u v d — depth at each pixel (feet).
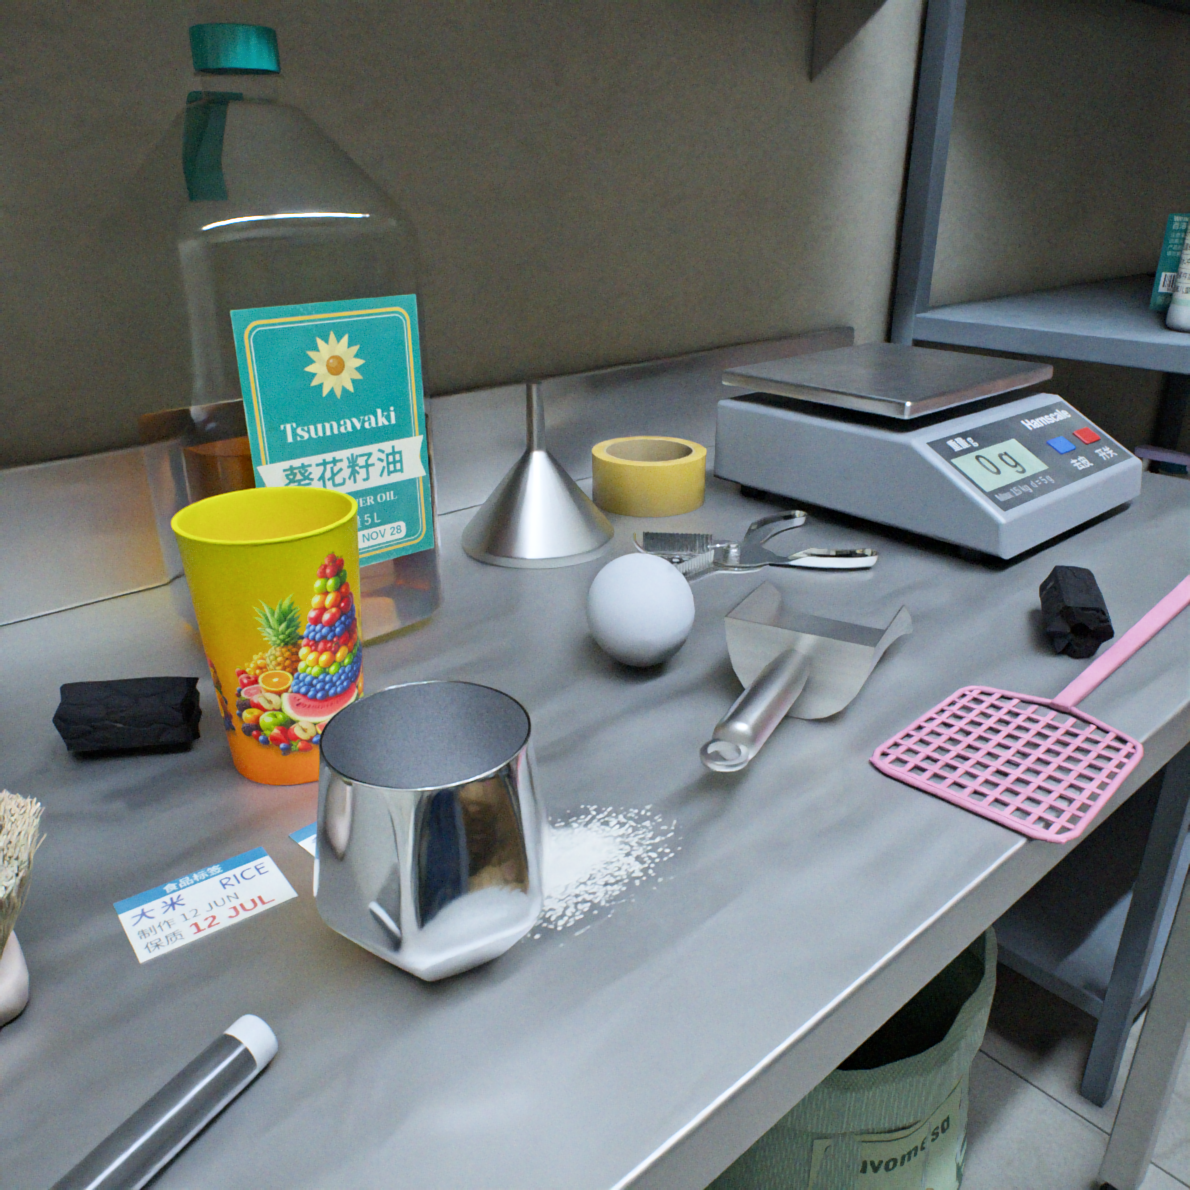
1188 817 3.640
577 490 2.468
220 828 1.434
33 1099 1.014
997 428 2.586
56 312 2.012
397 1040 1.082
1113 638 2.005
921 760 1.583
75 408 2.089
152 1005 1.129
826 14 3.164
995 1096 4.251
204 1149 0.962
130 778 1.554
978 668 1.886
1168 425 6.201
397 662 1.919
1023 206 4.413
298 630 1.425
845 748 1.626
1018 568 2.361
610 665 1.904
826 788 1.521
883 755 1.606
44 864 1.361
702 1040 1.080
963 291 4.291
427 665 1.907
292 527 1.601
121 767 1.583
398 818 1.010
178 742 1.599
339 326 1.718
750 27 3.026
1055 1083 4.310
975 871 1.339
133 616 2.125
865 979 1.164
